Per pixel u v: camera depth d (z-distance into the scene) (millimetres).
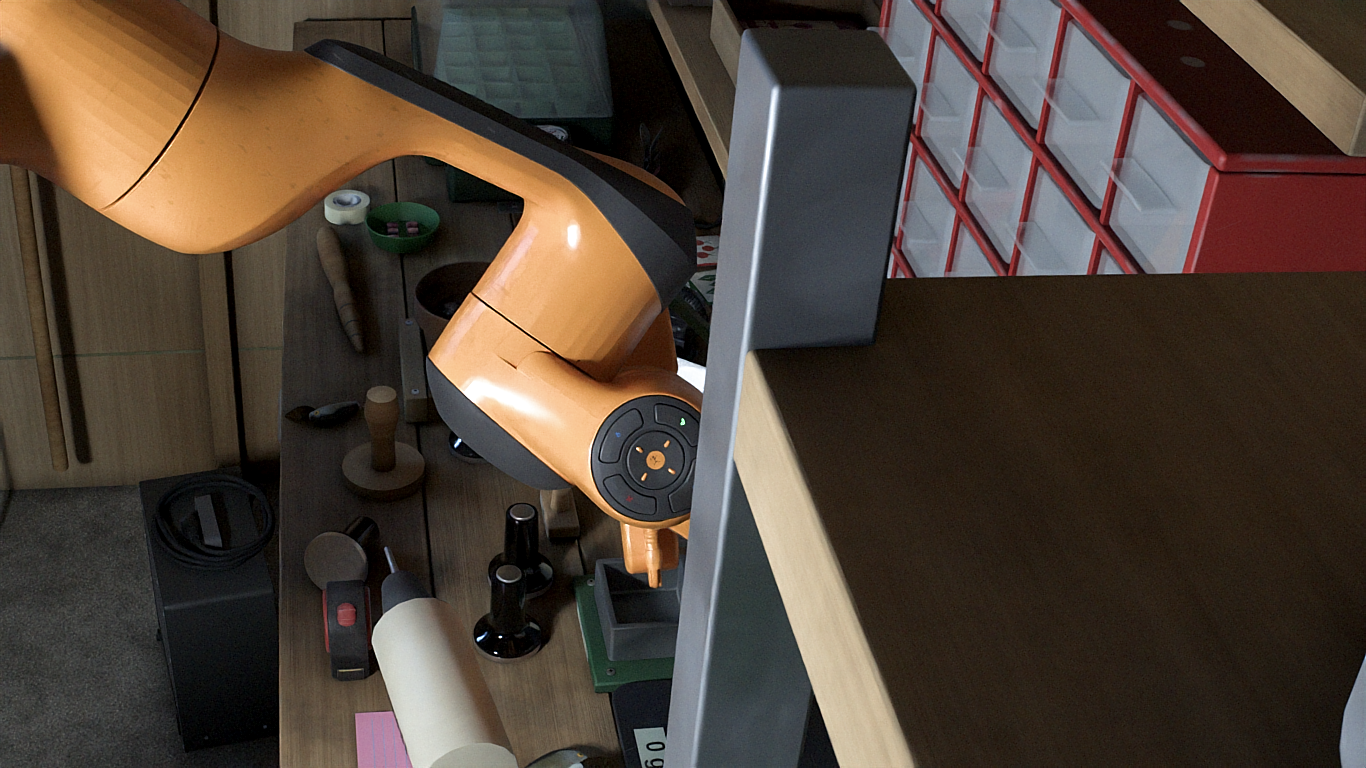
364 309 1841
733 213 355
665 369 1054
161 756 2446
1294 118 638
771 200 333
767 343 352
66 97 745
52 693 2526
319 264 1912
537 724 1352
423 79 856
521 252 933
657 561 1088
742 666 405
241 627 2358
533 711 1364
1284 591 301
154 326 2793
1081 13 714
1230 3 524
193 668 2367
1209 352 368
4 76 734
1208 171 614
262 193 808
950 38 873
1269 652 286
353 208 1987
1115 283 390
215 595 2318
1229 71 672
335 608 1349
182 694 2387
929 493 316
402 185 2085
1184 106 636
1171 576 302
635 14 2643
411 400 1660
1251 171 609
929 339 362
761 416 342
